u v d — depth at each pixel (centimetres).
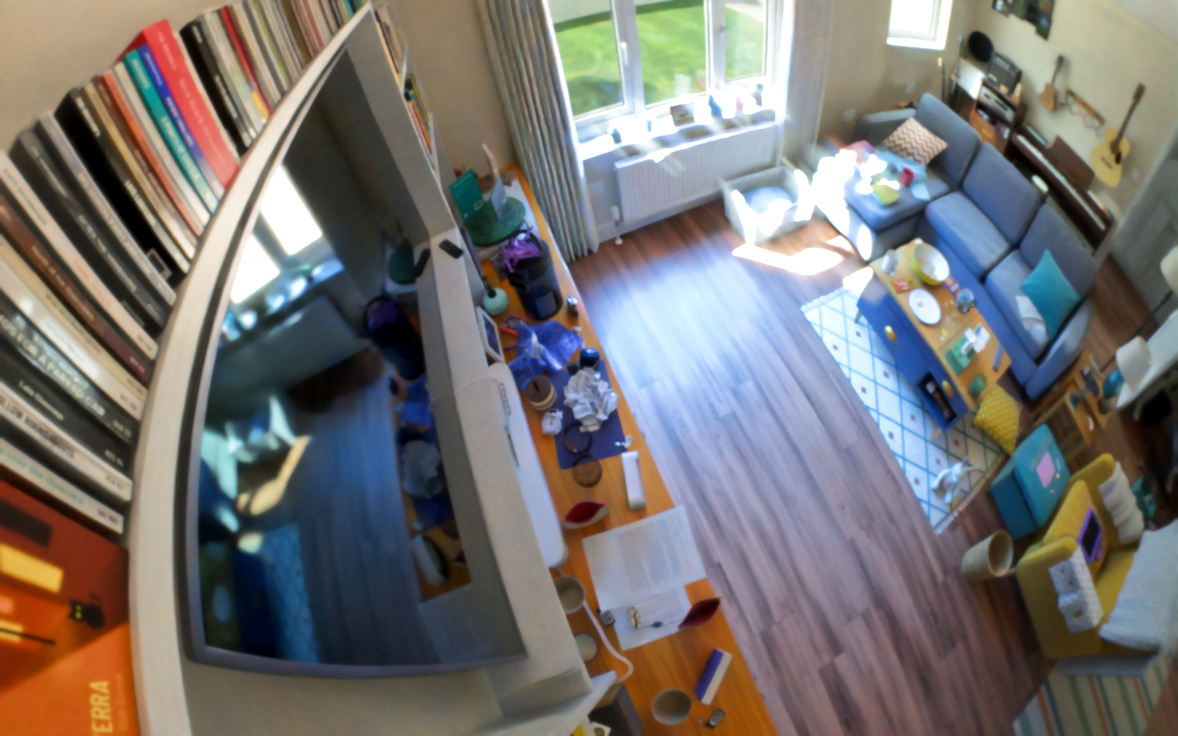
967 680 99.0
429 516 54.1
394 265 80.3
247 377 25.8
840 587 150.6
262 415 26.5
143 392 9.7
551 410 137.3
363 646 26.0
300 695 23.0
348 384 45.2
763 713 78.3
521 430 127.6
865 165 220.1
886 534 157.8
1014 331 162.8
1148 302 150.7
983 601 119.4
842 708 117.2
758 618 152.0
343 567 29.5
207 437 18.8
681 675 89.3
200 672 13.6
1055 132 175.7
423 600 40.8
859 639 134.2
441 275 124.4
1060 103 153.2
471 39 159.1
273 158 37.7
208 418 19.5
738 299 242.7
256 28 22.4
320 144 53.0
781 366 215.9
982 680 94.5
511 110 182.7
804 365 213.9
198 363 20.5
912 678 113.2
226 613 13.9
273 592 19.3
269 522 22.5
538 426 135.2
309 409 34.6
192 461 16.4
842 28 207.0
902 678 115.3
